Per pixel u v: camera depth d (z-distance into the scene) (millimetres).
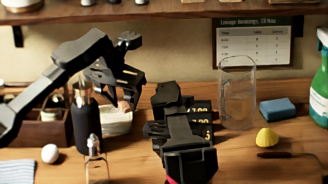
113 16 1710
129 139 1891
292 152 1821
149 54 1970
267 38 1941
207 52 1973
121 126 1902
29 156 1828
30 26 1912
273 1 1737
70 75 1406
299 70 2012
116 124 1896
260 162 1786
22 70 1981
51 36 1930
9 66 1973
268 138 1817
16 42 1928
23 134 1839
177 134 1378
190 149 1317
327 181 1709
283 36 1939
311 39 1963
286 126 1930
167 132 1617
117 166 1784
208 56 1980
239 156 1811
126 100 1530
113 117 1913
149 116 1992
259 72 2011
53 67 1408
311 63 2002
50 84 1379
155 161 1800
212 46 1950
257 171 1753
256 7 1721
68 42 1440
